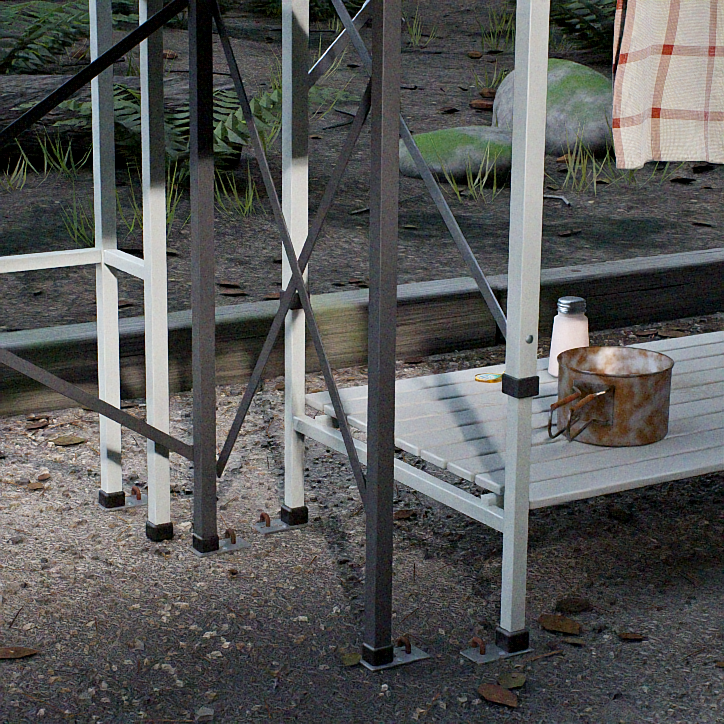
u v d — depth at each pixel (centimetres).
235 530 245.7
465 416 237.5
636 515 254.7
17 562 234.5
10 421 294.9
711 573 233.6
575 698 197.4
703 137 198.7
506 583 207.4
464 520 251.9
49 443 282.1
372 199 192.8
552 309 352.1
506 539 206.4
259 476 269.3
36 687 198.5
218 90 495.2
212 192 227.4
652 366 233.9
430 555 237.4
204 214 227.5
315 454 279.9
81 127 485.2
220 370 316.4
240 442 285.4
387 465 199.3
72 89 217.4
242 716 192.2
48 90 486.1
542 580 230.6
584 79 559.9
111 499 253.9
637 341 351.3
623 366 236.2
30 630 213.3
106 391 250.3
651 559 238.2
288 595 224.8
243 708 194.1
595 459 220.5
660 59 195.0
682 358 267.8
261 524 248.4
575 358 234.7
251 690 198.4
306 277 241.0
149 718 191.5
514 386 200.7
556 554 239.6
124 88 490.6
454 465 217.9
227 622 216.4
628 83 192.5
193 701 195.6
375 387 196.9
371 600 203.0
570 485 210.9
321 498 260.1
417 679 201.6
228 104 487.3
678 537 246.4
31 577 229.5
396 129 190.6
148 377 237.9
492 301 207.1
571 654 208.6
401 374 325.8
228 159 501.4
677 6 193.7
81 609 219.7
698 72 197.0
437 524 250.2
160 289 234.6
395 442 228.2
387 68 188.5
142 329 307.5
